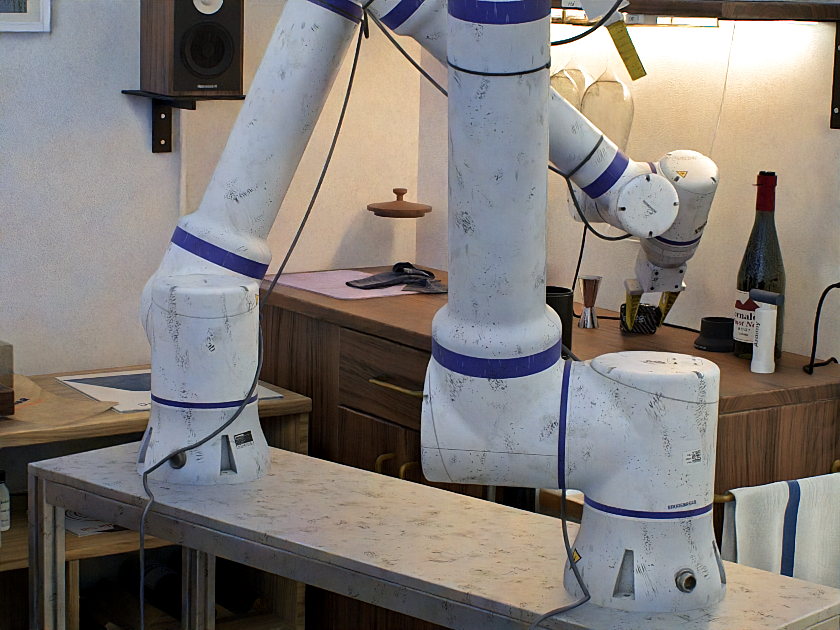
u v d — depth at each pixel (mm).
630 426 2402
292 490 2928
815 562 3086
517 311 2381
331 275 4050
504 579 2527
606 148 3099
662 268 3372
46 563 3045
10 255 3768
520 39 2246
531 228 2348
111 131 3847
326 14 3093
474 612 2472
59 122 3783
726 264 3510
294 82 3102
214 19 3708
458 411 2425
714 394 2429
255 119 3113
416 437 3491
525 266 2362
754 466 3065
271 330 3916
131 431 3475
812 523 3057
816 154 3315
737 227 3481
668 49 3591
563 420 2412
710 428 2430
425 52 4207
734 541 3000
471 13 2239
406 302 3769
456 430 2428
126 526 2904
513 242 2343
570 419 2411
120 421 3461
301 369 3834
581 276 3565
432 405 2433
